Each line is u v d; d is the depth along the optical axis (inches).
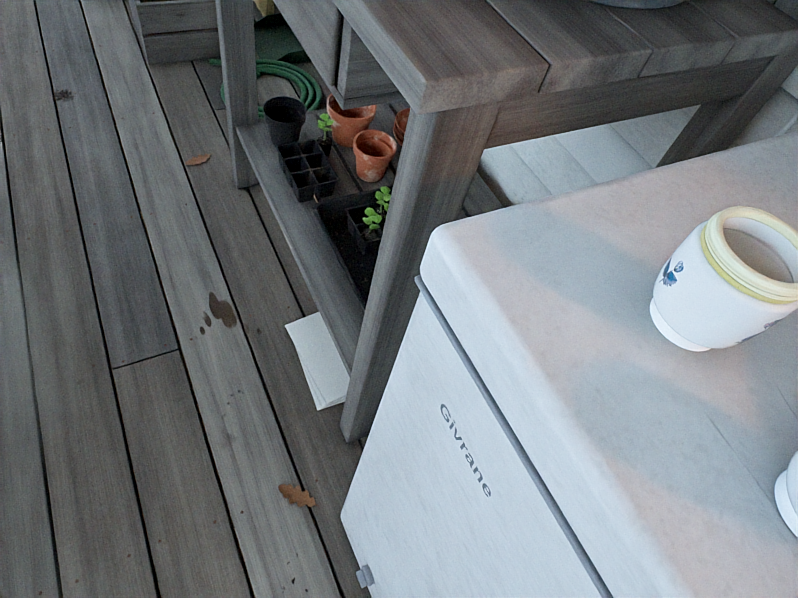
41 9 73.16
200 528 38.83
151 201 56.20
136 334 47.01
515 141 21.56
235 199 58.28
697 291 11.51
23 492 38.31
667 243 15.22
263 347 48.29
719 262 11.03
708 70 23.81
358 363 34.80
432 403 17.69
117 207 55.00
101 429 41.78
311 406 45.73
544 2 20.81
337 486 42.16
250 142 51.37
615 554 10.77
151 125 63.03
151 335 47.19
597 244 14.72
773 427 12.10
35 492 38.44
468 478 16.70
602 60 19.07
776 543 10.50
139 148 60.48
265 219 57.29
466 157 20.69
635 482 10.78
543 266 13.90
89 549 36.92
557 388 11.79
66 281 48.97
